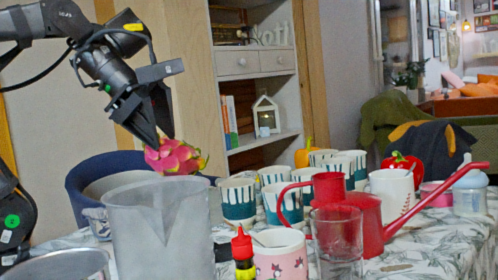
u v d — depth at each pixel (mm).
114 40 751
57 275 492
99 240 936
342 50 3152
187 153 777
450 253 677
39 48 1667
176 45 1642
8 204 670
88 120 1828
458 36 5796
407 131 1609
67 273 495
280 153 2481
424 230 790
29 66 1636
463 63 6123
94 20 1854
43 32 684
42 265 482
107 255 465
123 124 725
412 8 4323
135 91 704
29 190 1633
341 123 3137
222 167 1841
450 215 848
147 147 751
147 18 1659
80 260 495
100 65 727
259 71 2063
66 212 1749
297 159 1239
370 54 3554
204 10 1764
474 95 4815
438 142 1427
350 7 3258
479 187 807
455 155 1343
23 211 674
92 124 1842
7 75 1572
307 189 894
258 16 2407
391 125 2973
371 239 694
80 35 708
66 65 1753
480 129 2703
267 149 2533
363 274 648
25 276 467
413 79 3679
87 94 1825
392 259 687
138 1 1672
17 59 1601
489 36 5869
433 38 4927
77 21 704
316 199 725
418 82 3993
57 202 1719
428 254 684
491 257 816
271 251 566
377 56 3651
